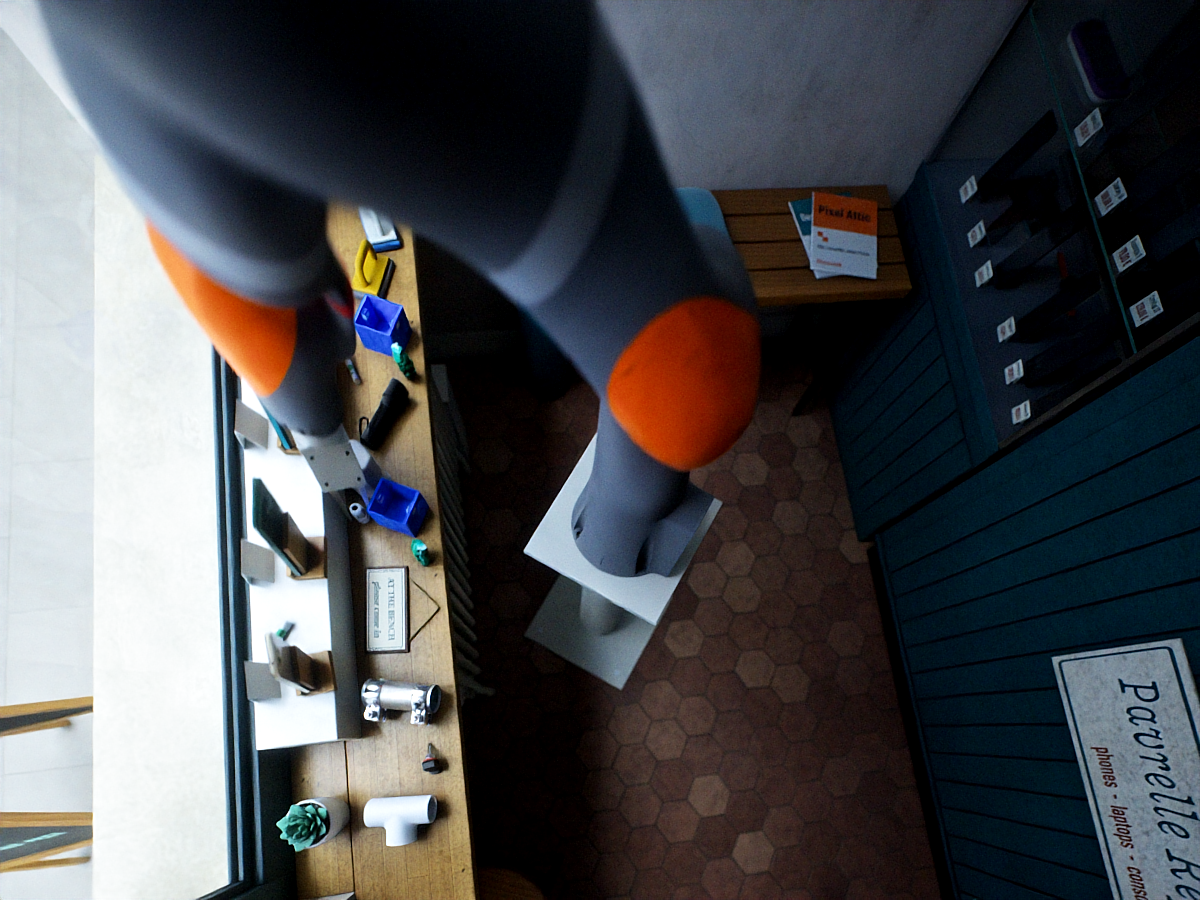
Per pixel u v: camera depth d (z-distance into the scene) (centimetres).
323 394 47.7
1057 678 93.5
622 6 80.7
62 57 20.2
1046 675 96.2
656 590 76.2
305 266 29.6
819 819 137.0
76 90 21.0
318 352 43.0
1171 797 77.9
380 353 77.4
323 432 52.0
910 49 90.9
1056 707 95.0
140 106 20.5
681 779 135.8
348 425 75.3
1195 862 75.9
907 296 118.7
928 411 116.7
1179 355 71.4
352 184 18.5
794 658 143.1
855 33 87.7
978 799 116.1
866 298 110.2
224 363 66.6
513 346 147.3
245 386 67.1
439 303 130.7
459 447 136.7
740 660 141.8
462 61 16.7
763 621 144.3
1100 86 81.7
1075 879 95.5
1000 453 101.7
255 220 25.0
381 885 66.3
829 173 110.8
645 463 54.4
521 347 148.1
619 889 130.5
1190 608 73.2
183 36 13.1
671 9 81.7
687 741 137.6
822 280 107.6
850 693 142.9
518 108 18.9
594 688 137.9
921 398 118.3
